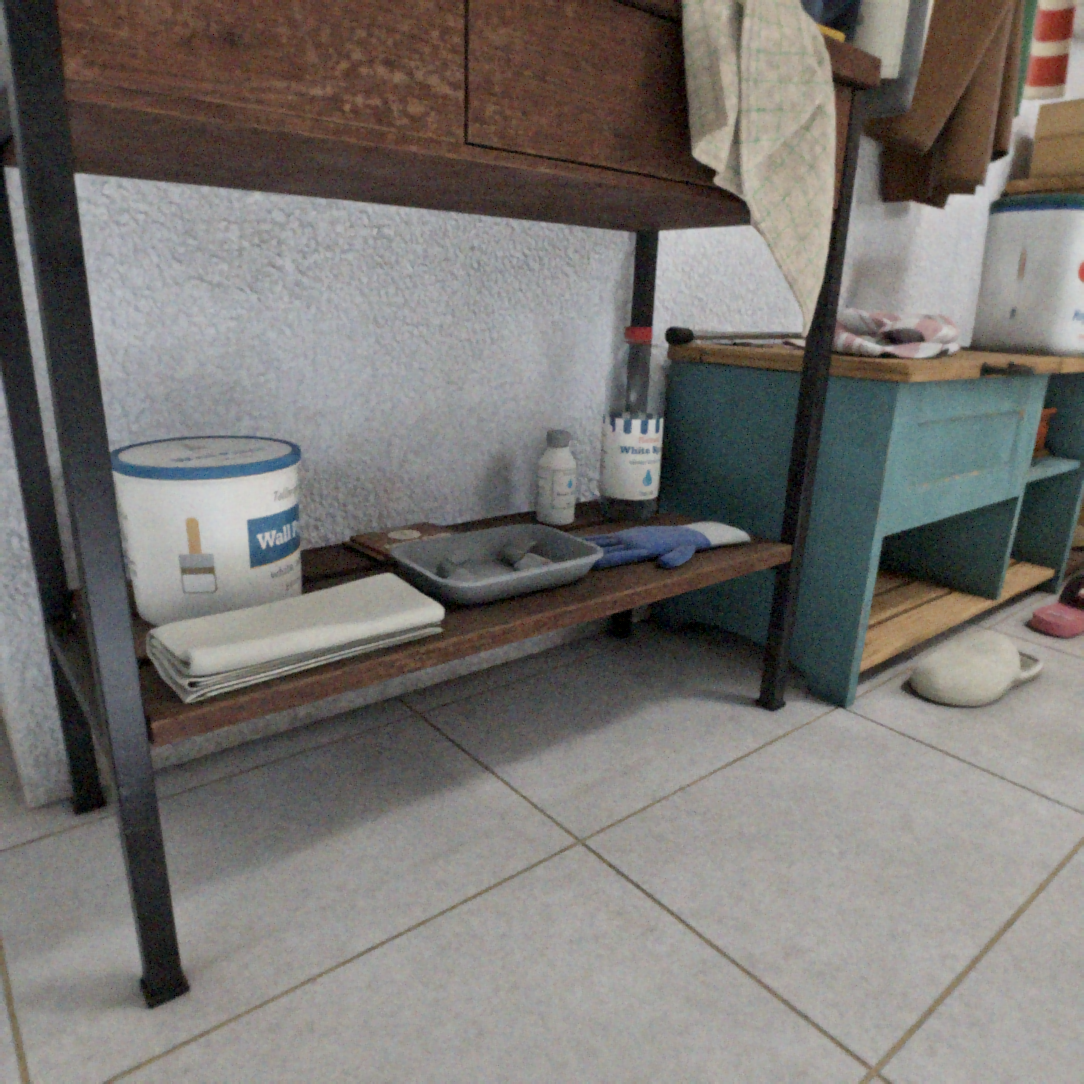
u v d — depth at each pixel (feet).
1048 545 5.229
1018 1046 1.966
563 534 3.027
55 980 2.083
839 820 2.849
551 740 3.327
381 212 3.022
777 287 4.647
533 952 2.231
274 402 2.957
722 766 3.178
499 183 2.348
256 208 2.738
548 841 2.698
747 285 4.470
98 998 2.035
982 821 2.861
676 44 2.277
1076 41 6.260
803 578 3.720
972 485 3.951
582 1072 1.880
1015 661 3.798
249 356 2.857
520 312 3.549
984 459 4.014
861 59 2.755
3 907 2.326
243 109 1.622
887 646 3.921
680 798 2.955
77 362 1.545
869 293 5.274
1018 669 3.841
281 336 2.909
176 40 1.516
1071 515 5.090
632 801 2.930
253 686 2.018
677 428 4.175
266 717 3.275
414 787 2.977
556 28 2.019
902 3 3.870
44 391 2.487
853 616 3.546
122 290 2.550
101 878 2.459
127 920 2.296
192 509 2.211
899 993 2.120
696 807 2.904
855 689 3.673
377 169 2.154
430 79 1.854
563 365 3.781
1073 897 2.487
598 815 2.844
